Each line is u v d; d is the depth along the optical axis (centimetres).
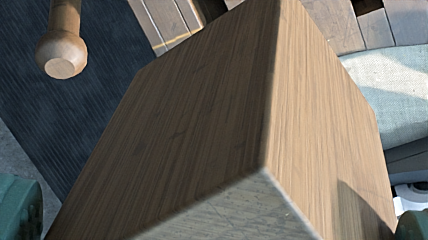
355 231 10.1
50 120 160.9
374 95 52.8
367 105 16.7
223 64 12.7
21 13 145.3
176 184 9.3
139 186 10.2
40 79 154.7
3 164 169.3
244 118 9.7
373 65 51.3
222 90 11.5
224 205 8.5
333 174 10.7
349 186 11.1
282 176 8.5
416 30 49.7
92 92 156.1
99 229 9.8
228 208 8.5
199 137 10.3
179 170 9.7
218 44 14.2
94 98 157.2
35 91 156.4
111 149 12.9
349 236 9.7
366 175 12.6
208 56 14.0
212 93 11.7
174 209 8.7
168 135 11.4
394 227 12.5
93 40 148.5
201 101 11.7
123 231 9.2
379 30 49.8
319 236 8.6
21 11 145.0
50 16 50.2
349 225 10.0
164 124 12.0
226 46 13.7
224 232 8.7
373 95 52.8
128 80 154.0
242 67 11.8
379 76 51.8
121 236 9.1
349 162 12.0
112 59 151.0
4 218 10.2
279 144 9.1
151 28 50.3
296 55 12.7
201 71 13.3
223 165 8.8
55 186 172.4
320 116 11.9
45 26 147.1
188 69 14.1
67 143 164.8
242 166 8.4
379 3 49.5
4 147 166.2
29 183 11.1
